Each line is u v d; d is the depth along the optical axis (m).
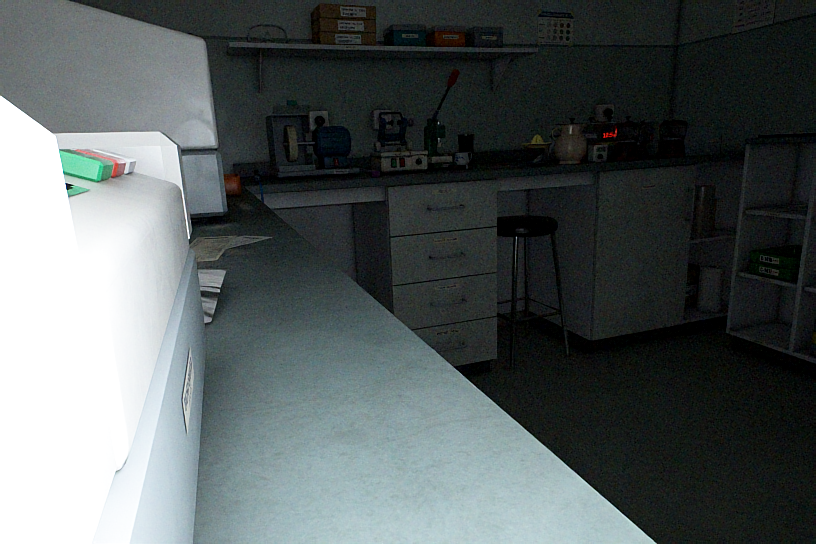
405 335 0.367
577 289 2.616
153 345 0.129
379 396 0.281
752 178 2.440
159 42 0.871
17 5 0.803
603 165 2.345
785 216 2.301
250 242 0.748
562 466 0.216
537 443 0.232
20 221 0.056
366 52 2.354
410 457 0.226
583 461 1.769
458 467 0.218
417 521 0.188
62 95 0.842
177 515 0.138
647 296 2.613
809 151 2.461
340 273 0.551
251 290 0.499
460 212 2.184
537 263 2.913
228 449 0.238
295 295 0.476
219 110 2.345
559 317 2.782
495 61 2.693
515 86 2.795
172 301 0.178
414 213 2.117
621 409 2.091
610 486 1.642
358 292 0.478
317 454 0.231
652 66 3.053
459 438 0.238
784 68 2.550
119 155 0.243
